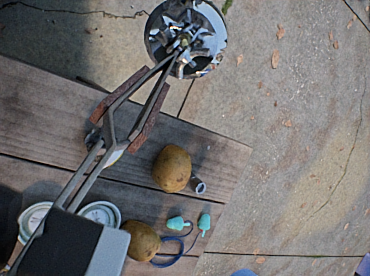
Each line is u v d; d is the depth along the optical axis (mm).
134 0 1381
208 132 756
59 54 1296
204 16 212
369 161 2996
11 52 1194
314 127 2334
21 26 1181
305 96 2171
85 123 599
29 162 568
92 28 1330
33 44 1228
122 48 1428
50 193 605
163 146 705
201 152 765
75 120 587
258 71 1881
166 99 1629
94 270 52
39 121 553
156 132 685
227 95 1819
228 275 2380
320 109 2305
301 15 1918
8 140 534
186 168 666
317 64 2135
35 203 572
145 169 700
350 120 2572
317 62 2129
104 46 1383
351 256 3555
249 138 2017
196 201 807
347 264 3574
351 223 3230
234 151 819
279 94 2032
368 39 2373
